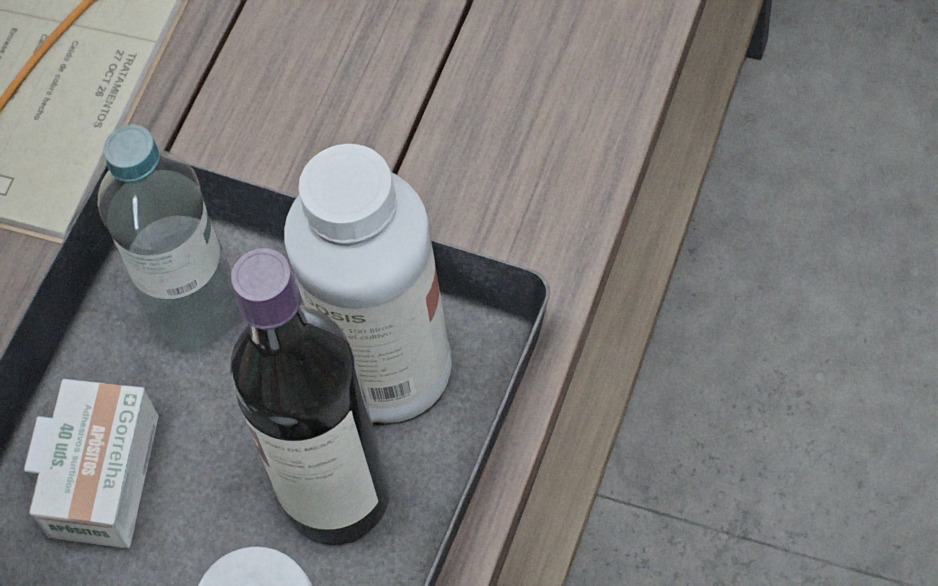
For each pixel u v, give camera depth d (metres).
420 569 1.184
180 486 1.225
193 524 1.211
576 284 1.283
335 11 1.418
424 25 1.405
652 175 2.051
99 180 1.284
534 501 1.869
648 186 2.044
